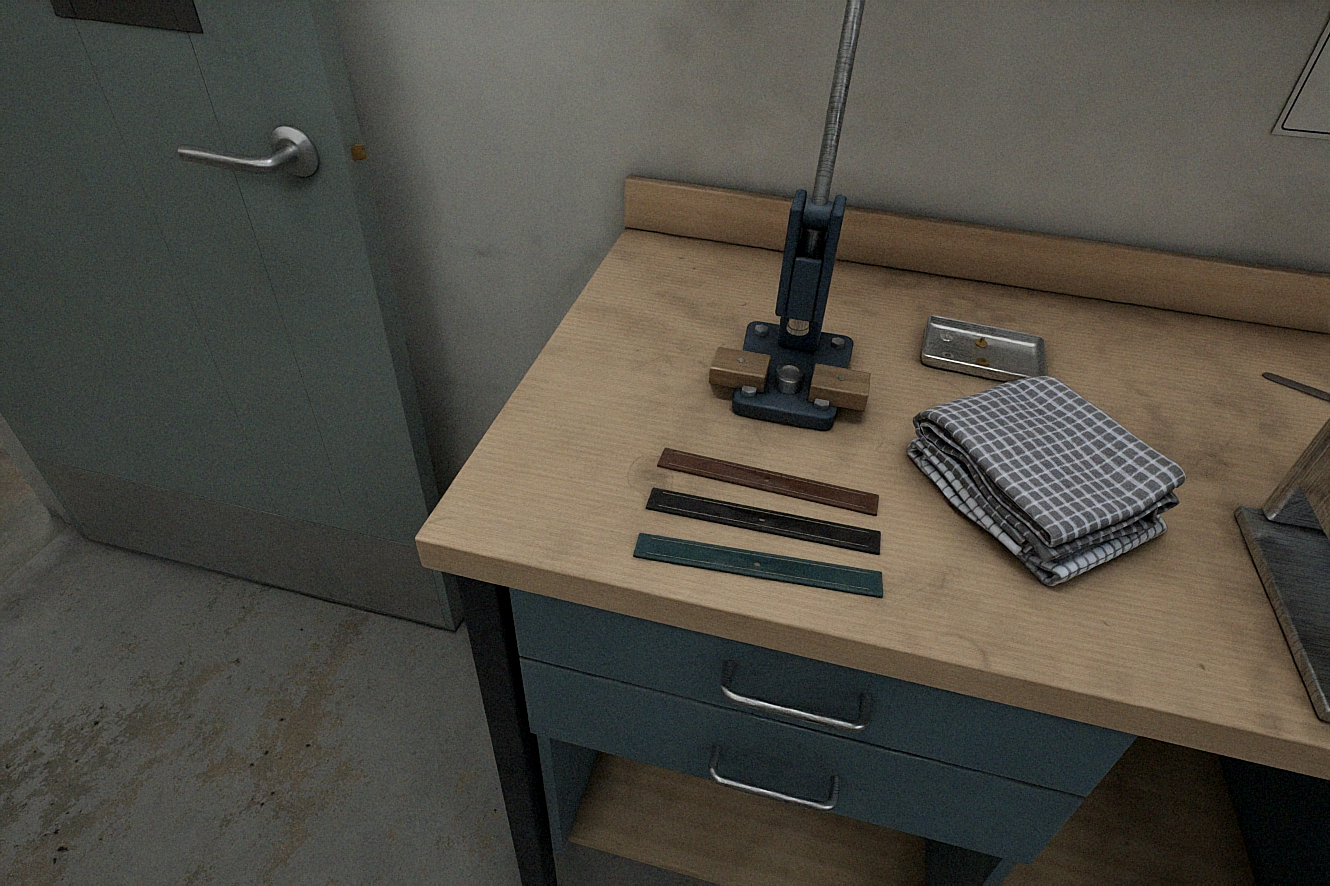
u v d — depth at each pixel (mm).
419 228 1196
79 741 1428
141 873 1266
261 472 1443
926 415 694
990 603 615
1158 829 1185
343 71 945
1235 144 861
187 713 1478
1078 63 850
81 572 1717
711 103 972
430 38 1008
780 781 806
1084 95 867
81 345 1340
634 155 1039
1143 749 1283
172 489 1552
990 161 934
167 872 1269
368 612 1667
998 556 653
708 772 774
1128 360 885
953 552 654
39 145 1088
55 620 1621
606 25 945
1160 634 599
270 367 1257
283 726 1466
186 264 1161
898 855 1141
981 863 893
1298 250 912
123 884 1253
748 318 920
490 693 839
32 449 1587
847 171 983
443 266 1230
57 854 1283
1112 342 912
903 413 795
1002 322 936
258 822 1333
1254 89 825
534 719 853
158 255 1163
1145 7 805
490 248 1187
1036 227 969
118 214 1132
